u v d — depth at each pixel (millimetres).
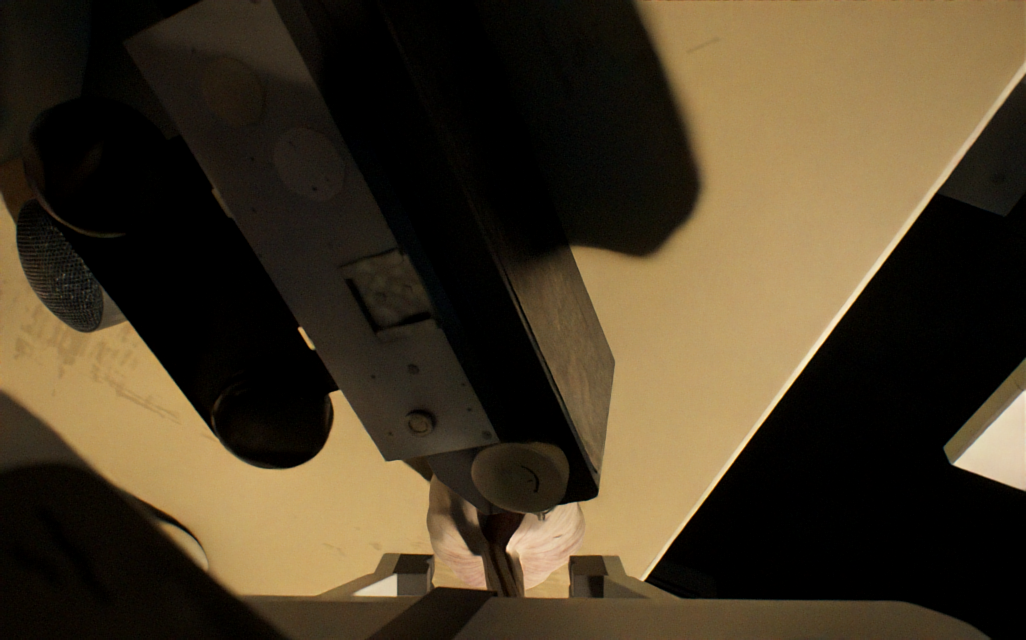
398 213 143
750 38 167
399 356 155
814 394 1271
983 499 1319
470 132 151
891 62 164
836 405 1274
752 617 143
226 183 140
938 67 163
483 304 154
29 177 143
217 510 311
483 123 161
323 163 133
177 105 133
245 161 136
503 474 170
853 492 1372
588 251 206
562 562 235
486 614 143
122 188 144
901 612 145
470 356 159
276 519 306
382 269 146
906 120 170
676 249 200
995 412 294
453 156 140
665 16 169
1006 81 161
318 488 289
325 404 174
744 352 214
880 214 183
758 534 1483
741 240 195
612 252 205
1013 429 295
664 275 205
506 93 183
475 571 235
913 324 1160
